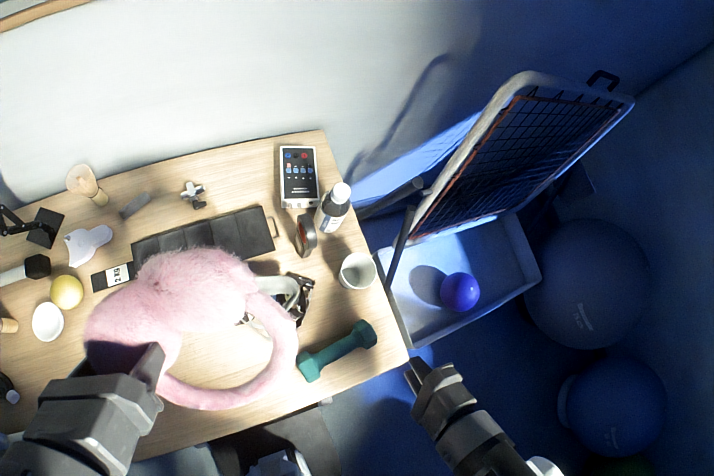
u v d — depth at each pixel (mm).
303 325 594
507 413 1491
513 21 543
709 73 799
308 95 612
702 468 1039
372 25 474
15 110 269
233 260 264
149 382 199
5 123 271
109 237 496
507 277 1395
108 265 489
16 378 347
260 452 940
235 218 590
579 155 959
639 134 1261
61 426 128
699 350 1137
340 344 567
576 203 1788
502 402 1500
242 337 548
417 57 602
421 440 1303
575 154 971
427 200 768
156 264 222
